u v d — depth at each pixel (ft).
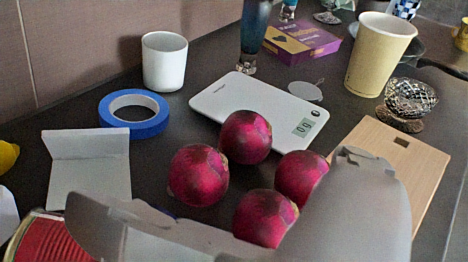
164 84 2.320
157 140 2.006
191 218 1.643
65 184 1.676
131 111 2.168
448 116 2.650
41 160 1.777
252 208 1.410
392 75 3.027
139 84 2.396
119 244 0.478
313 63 2.988
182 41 2.375
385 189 0.465
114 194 1.672
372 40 2.438
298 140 2.086
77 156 1.800
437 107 2.728
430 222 1.832
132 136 1.968
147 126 1.974
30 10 1.766
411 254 1.665
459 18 5.279
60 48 1.994
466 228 5.800
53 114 2.048
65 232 1.174
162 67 2.243
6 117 1.911
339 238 0.383
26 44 1.831
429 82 3.027
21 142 1.849
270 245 1.376
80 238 0.527
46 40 1.905
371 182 0.479
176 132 2.081
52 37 1.925
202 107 2.197
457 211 6.062
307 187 1.599
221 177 1.577
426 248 1.703
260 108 2.277
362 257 0.365
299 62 2.936
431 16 5.485
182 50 2.236
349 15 3.995
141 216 0.477
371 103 2.635
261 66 2.822
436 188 2.034
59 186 1.662
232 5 3.222
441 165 2.111
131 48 2.437
